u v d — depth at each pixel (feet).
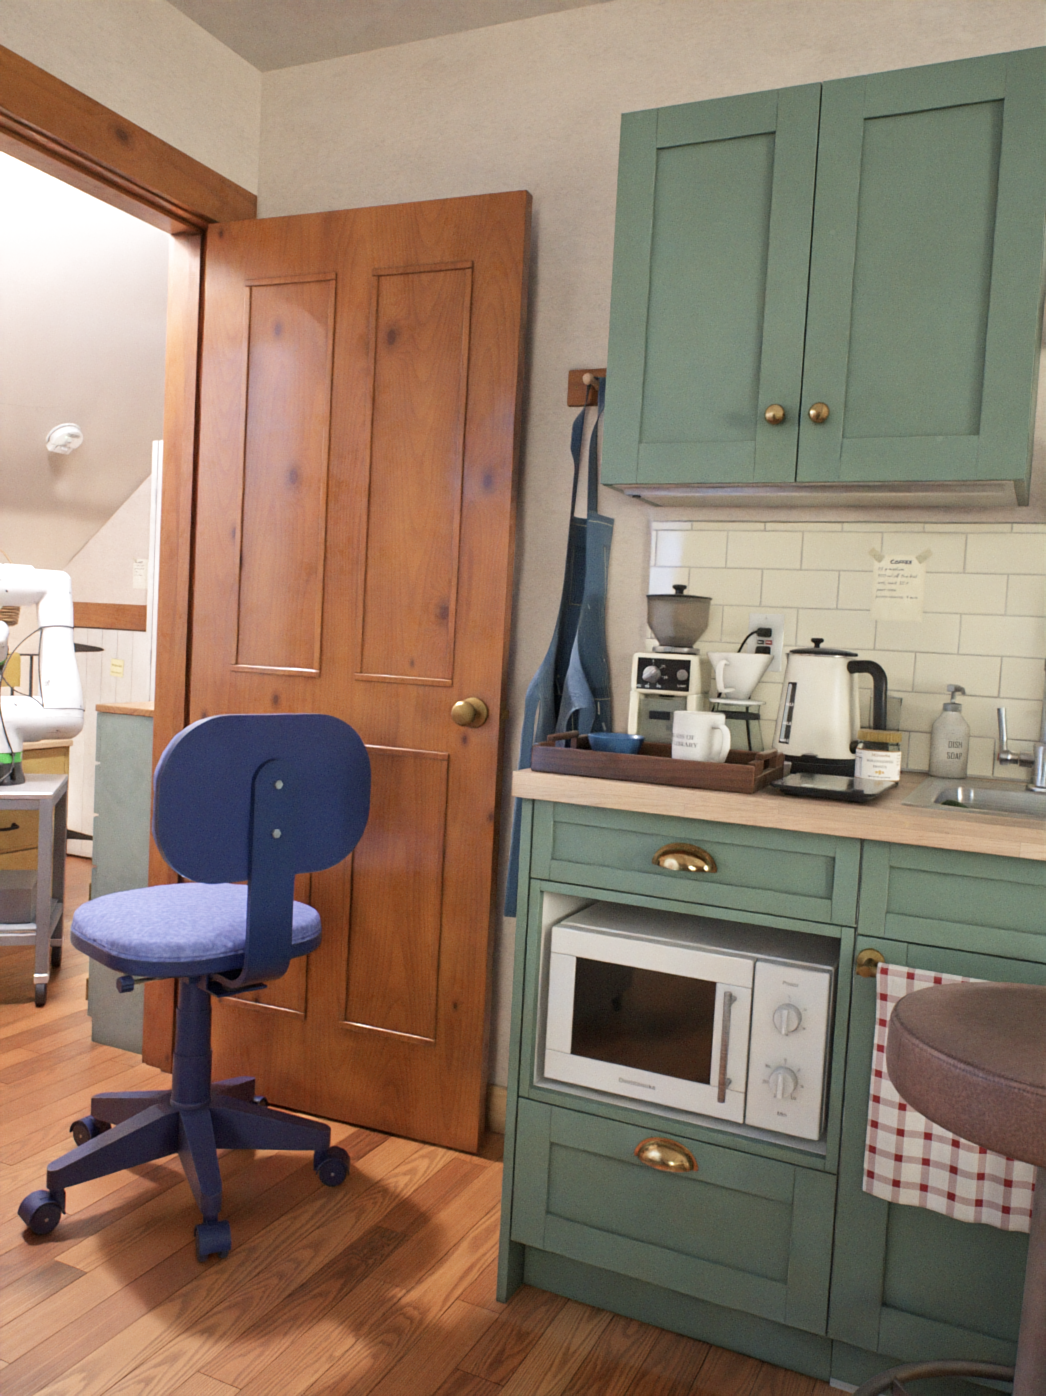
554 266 7.875
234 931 6.671
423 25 8.072
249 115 8.798
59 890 11.457
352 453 8.009
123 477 15.618
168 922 6.638
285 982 8.375
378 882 8.044
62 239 11.582
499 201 7.517
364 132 8.508
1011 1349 5.025
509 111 7.988
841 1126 5.349
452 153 8.193
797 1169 5.412
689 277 6.410
